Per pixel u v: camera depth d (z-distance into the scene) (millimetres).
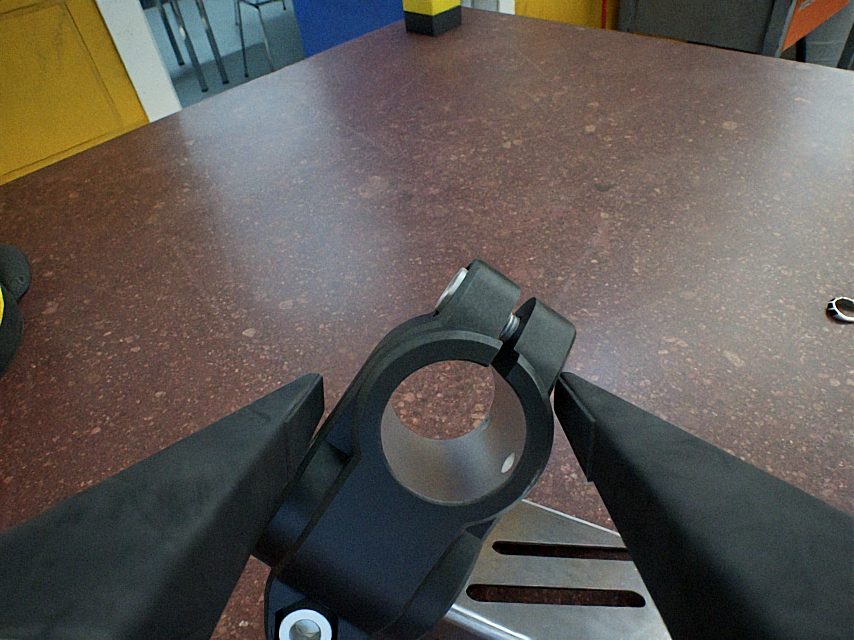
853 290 408
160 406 394
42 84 847
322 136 680
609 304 423
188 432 375
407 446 191
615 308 419
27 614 68
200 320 456
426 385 384
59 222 595
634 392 362
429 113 697
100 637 65
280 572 163
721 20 1585
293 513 156
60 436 383
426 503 155
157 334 449
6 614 68
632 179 544
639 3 1723
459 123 669
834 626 64
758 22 1522
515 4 1464
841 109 605
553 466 330
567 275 451
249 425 132
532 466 155
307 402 158
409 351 150
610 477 123
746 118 610
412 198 558
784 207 488
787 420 336
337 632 178
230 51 3827
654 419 134
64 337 458
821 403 342
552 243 483
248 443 122
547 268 460
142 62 922
